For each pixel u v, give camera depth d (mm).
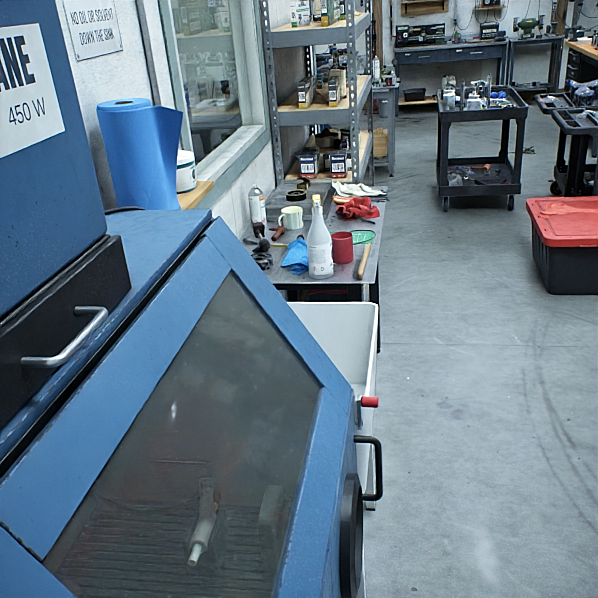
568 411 2906
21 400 579
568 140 7304
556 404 2957
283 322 1084
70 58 1371
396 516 2413
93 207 729
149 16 1774
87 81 1439
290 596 745
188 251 1109
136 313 1182
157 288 1152
